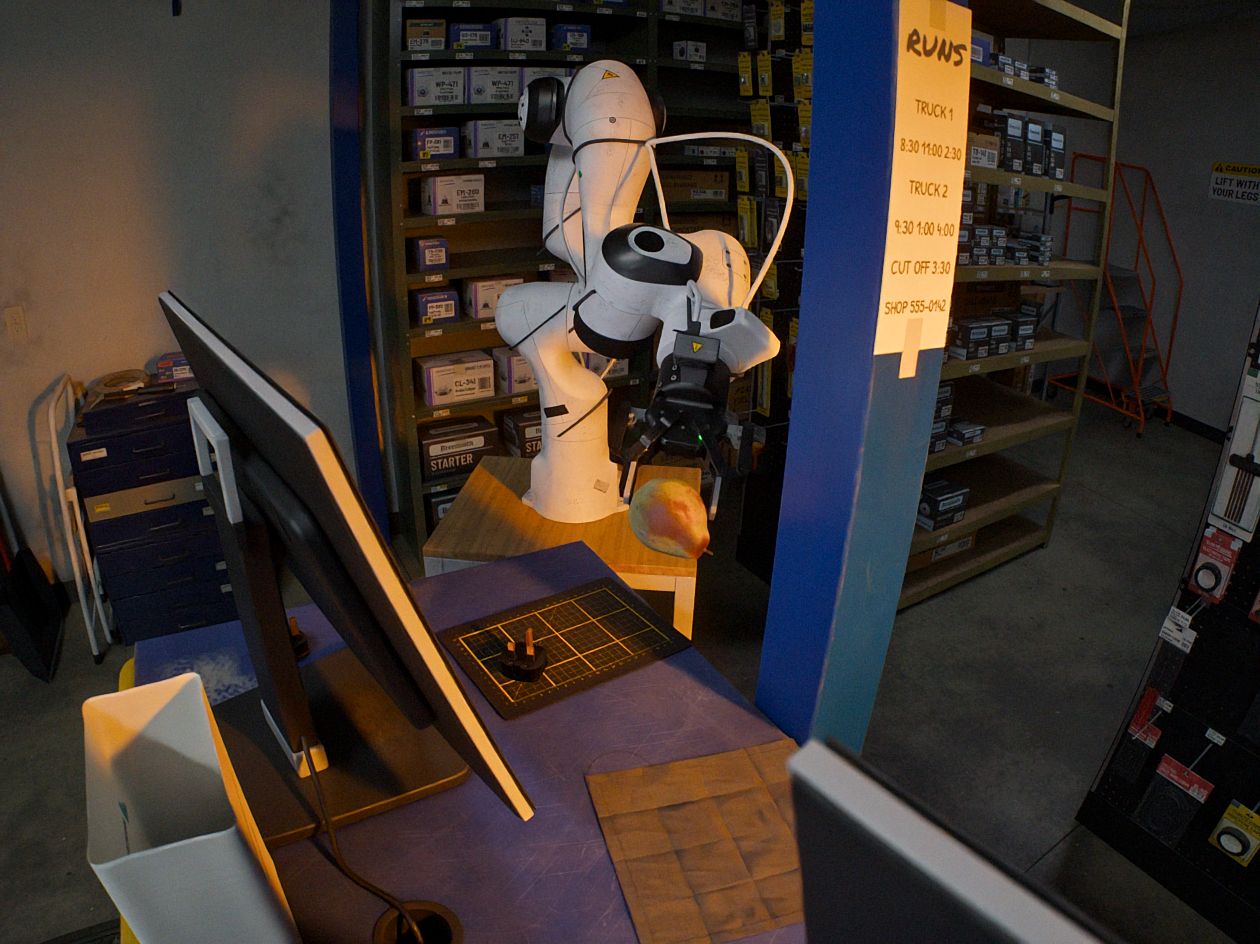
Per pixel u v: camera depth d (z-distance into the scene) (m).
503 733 0.751
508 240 2.949
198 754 0.510
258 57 2.235
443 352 2.994
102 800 0.403
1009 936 0.124
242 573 0.568
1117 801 1.613
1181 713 1.437
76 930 1.362
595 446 1.308
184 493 2.302
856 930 0.187
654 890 0.578
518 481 1.481
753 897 0.569
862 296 0.570
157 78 2.090
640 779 0.696
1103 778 1.654
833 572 0.660
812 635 0.700
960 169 0.549
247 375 0.437
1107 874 1.553
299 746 0.645
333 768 0.669
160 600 2.373
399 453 2.917
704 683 0.828
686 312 0.824
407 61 2.389
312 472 0.371
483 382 2.766
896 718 2.192
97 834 0.362
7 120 1.900
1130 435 4.430
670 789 0.684
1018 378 4.684
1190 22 3.830
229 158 2.330
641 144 0.935
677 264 0.821
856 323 0.582
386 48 2.234
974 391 3.094
